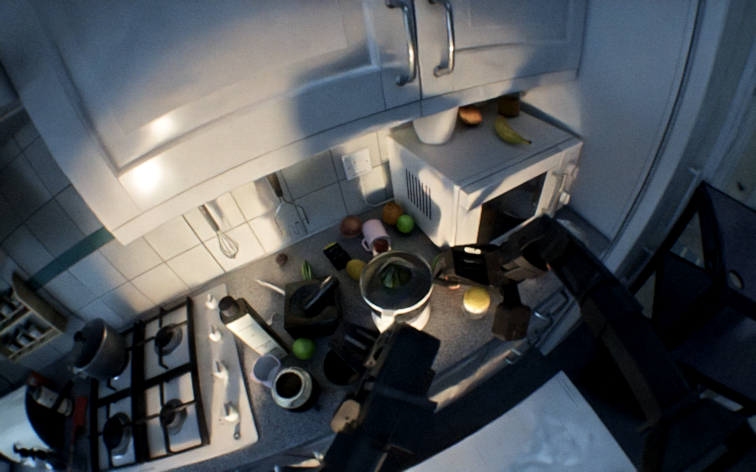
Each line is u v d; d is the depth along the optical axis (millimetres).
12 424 340
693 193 759
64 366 654
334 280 644
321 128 421
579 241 270
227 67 304
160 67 261
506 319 323
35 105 184
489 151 665
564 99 686
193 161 356
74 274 589
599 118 610
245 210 781
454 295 708
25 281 489
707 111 425
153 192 350
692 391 109
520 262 311
